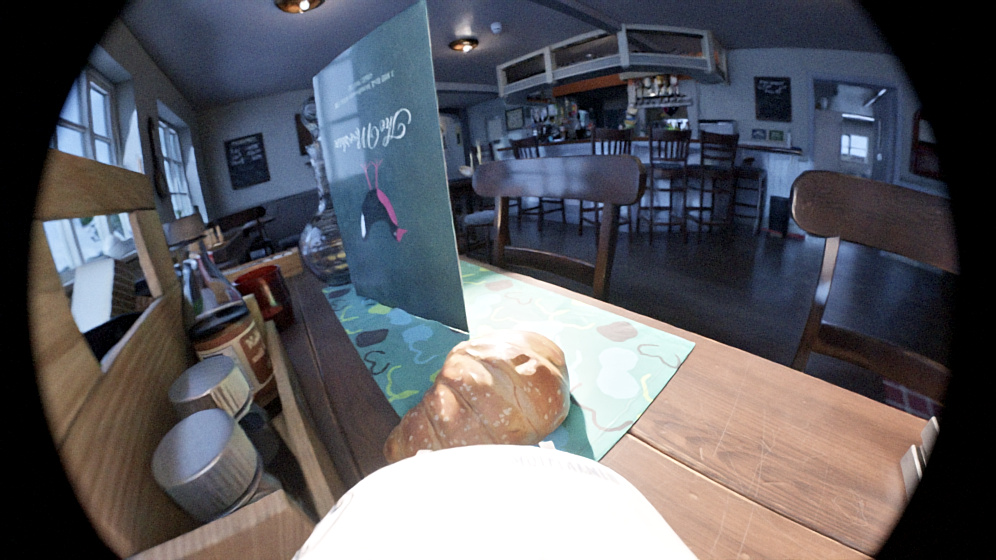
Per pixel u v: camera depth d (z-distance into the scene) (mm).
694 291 1873
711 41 2330
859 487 77
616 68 2885
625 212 3325
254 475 77
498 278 418
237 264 995
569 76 3290
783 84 2330
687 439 152
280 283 521
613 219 622
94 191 64
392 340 296
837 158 3094
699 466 134
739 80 2763
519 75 4700
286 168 3574
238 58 1851
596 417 182
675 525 108
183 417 86
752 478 115
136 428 62
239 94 2669
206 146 2779
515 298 356
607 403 192
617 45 3174
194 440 67
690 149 2880
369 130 268
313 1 1476
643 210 3265
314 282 498
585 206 3746
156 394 87
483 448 59
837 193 291
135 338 85
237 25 1364
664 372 209
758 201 2751
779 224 2822
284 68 2486
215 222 1857
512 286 388
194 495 54
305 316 370
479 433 146
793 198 342
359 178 306
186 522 62
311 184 3861
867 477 79
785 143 2628
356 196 322
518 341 185
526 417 152
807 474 102
